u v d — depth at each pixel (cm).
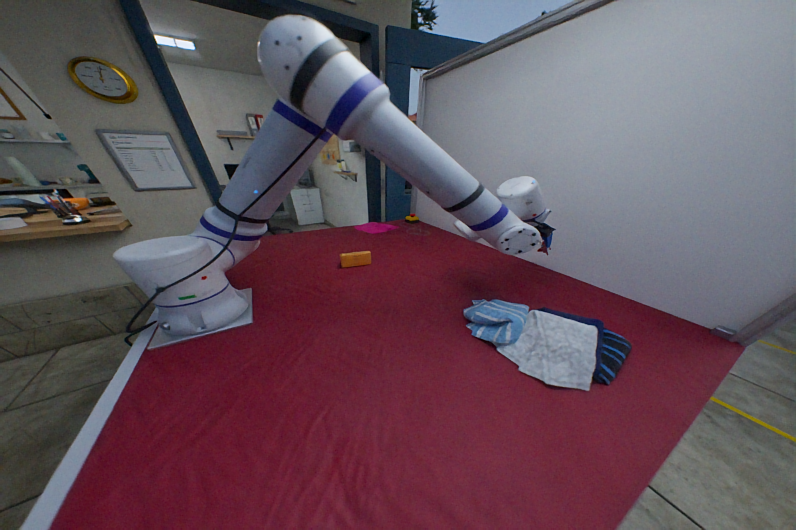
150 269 46.9
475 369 49.5
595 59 65.9
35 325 120.0
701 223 58.2
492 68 91.3
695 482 78.5
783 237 49.4
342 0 112.7
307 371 48.7
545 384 46.3
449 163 43.0
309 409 41.4
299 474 32.9
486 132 101.6
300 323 62.7
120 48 89.7
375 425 39.0
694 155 56.1
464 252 111.2
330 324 62.5
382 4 120.9
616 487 31.9
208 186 124.0
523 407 42.0
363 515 29.2
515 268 95.4
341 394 44.0
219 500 30.3
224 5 101.4
